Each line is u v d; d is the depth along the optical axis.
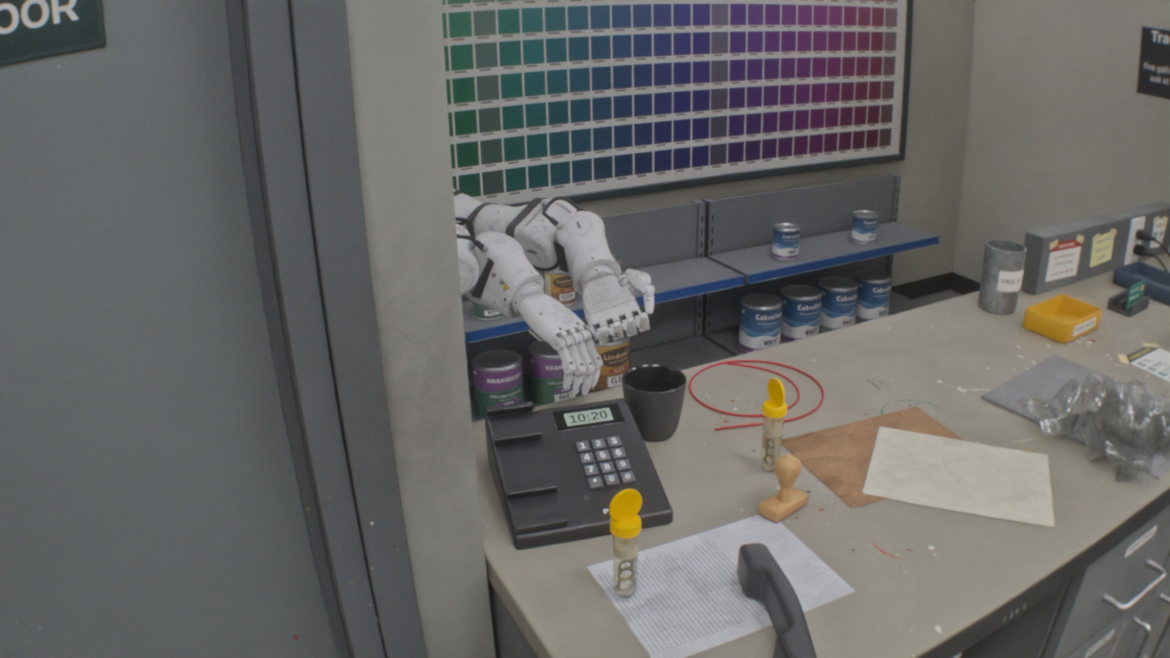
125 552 0.794
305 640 0.928
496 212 1.447
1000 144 3.721
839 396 1.237
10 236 0.650
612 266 1.301
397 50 0.683
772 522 0.954
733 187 3.367
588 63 2.878
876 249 3.327
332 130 0.671
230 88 0.701
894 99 3.564
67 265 0.684
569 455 1.018
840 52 3.344
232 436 0.810
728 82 3.154
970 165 3.924
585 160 3.002
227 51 0.689
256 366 0.798
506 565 0.900
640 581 0.868
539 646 0.797
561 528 0.929
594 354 1.227
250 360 0.793
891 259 3.771
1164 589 1.141
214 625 0.868
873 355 1.367
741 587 0.850
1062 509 0.925
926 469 1.032
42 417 0.713
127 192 0.689
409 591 0.861
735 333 3.418
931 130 3.775
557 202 1.377
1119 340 1.377
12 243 0.653
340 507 0.798
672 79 3.044
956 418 1.155
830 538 0.918
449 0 2.592
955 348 1.379
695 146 3.186
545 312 1.212
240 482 0.829
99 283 0.703
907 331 1.455
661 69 3.010
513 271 1.232
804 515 0.963
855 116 3.493
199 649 0.869
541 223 1.359
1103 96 3.125
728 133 3.232
